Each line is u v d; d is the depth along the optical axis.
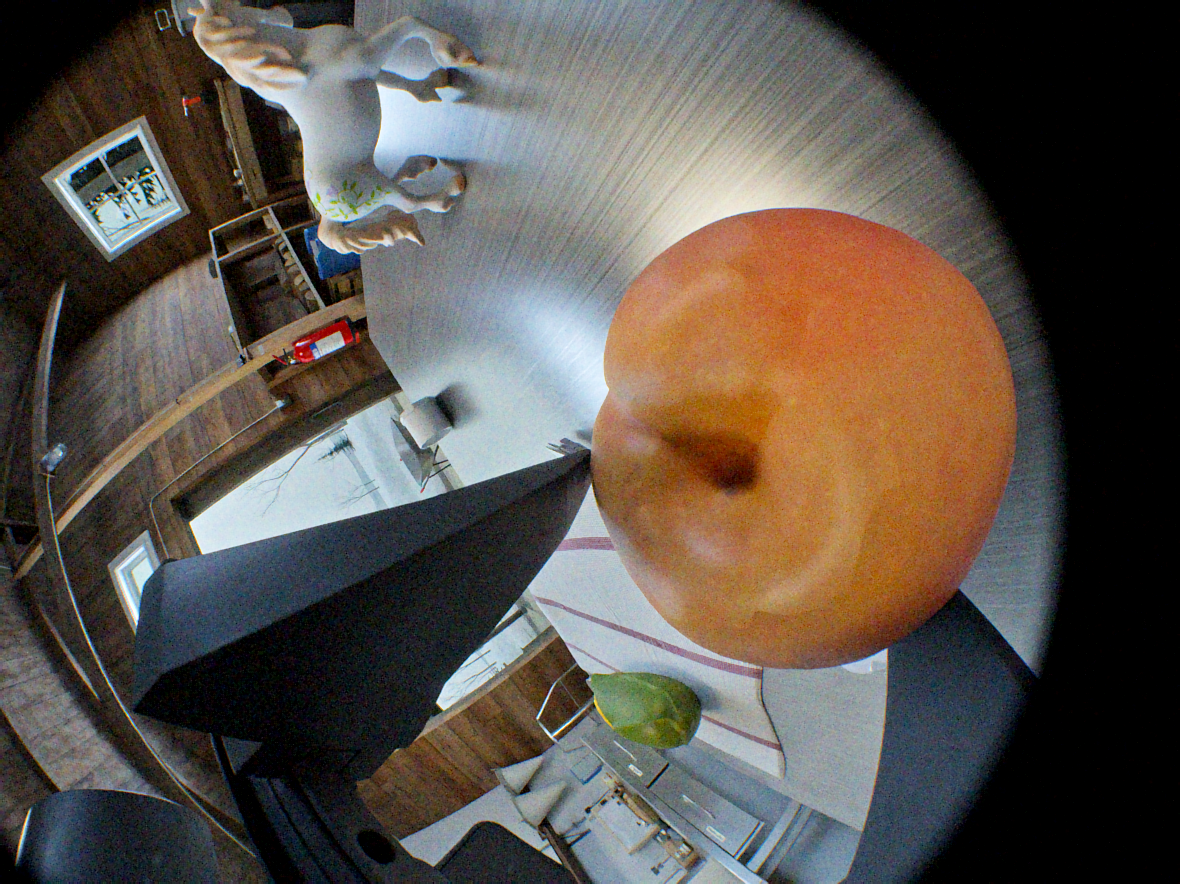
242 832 0.711
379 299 0.268
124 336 1.314
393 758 1.417
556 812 1.109
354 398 1.979
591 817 0.951
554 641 1.847
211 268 1.328
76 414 1.086
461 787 1.466
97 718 0.562
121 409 1.271
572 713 1.775
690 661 0.144
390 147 0.102
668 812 0.504
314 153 0.053
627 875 0.540
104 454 1.181
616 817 0.838
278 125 0.995
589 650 0.310
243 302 1.694
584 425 0.136
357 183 0.069
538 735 1.682
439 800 1.401
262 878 0.479
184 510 1.471
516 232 0.095
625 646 0.219
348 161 0.060
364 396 2.001
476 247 0.118
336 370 1.810
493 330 0.152
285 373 1.636
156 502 1.307
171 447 1.396
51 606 0.690
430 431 0.274
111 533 1.133
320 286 1.892
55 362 0.908
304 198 1.565
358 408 1.974
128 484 1.239
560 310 0.106
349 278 1.506
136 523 1.226
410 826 1.289
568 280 0.093
